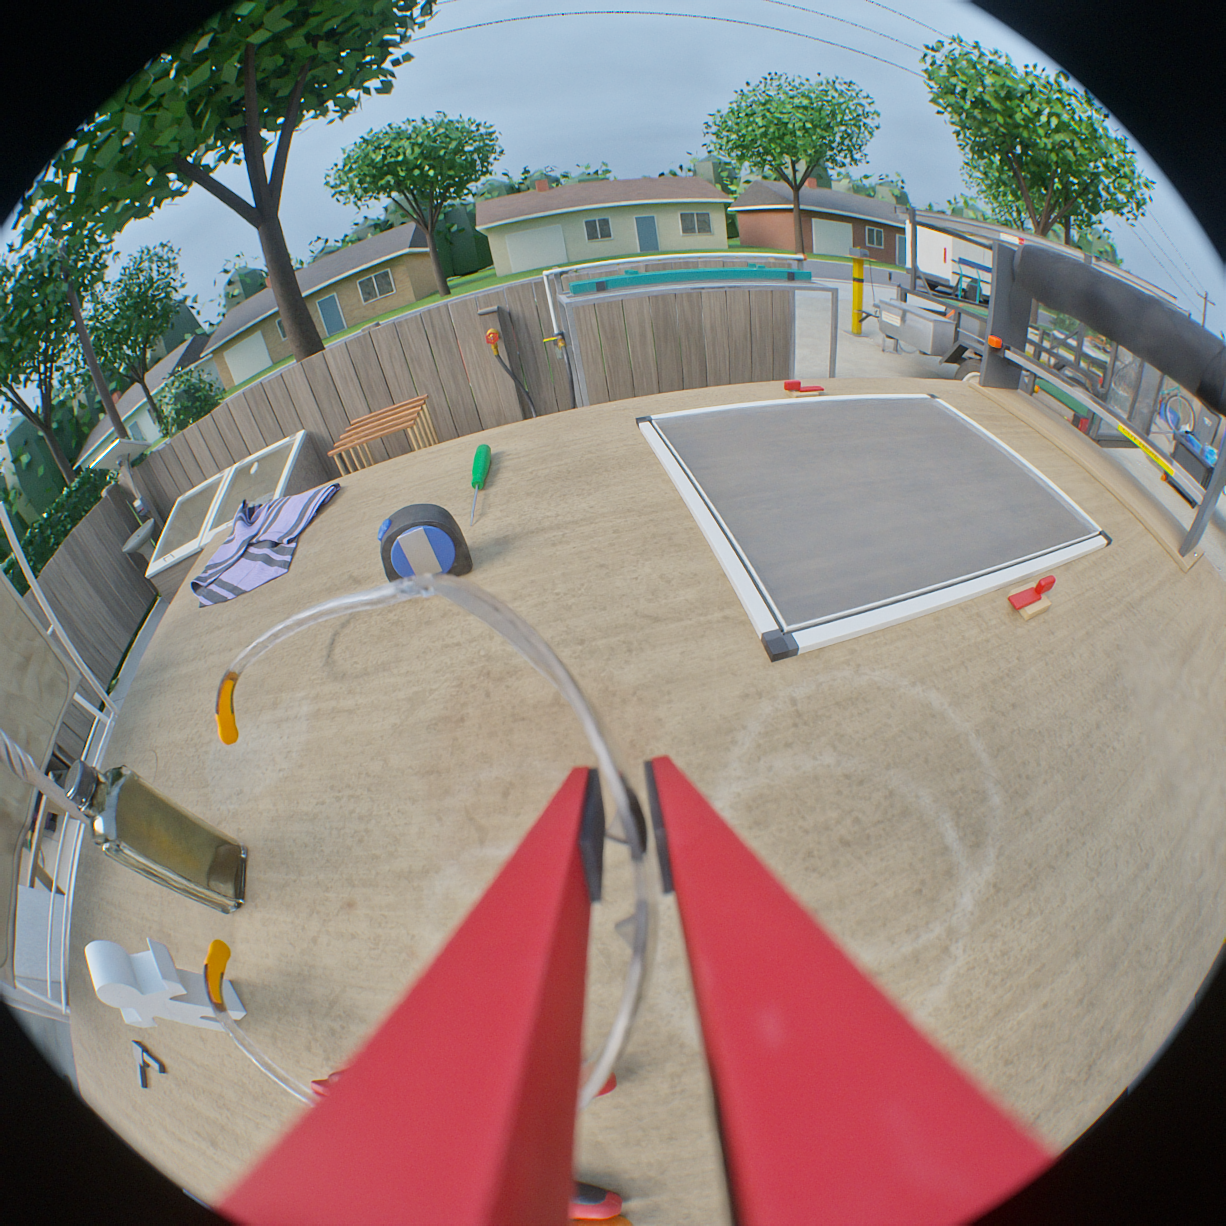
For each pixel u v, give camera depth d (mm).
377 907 201
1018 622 259
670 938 180
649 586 343
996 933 131
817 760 230
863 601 302
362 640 350
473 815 238
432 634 342
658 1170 88
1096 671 208
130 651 1915
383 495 525
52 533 3135
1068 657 225
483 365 2172
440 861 220
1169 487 1589
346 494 555
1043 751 189
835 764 226
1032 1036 74
